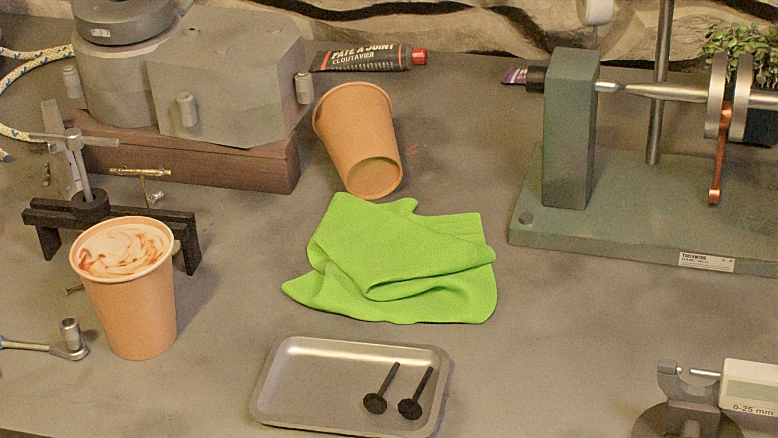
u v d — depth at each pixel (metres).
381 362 1.030
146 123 1.253
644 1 1.369
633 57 1.416
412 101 1.384
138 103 1.237
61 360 1.061
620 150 1.241
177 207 1.239
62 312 1.114
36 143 1.351
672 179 1.195
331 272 1.100
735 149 1.270
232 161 1.235
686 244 1.111
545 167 1.139
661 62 1.142
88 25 1.198
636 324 1.059
